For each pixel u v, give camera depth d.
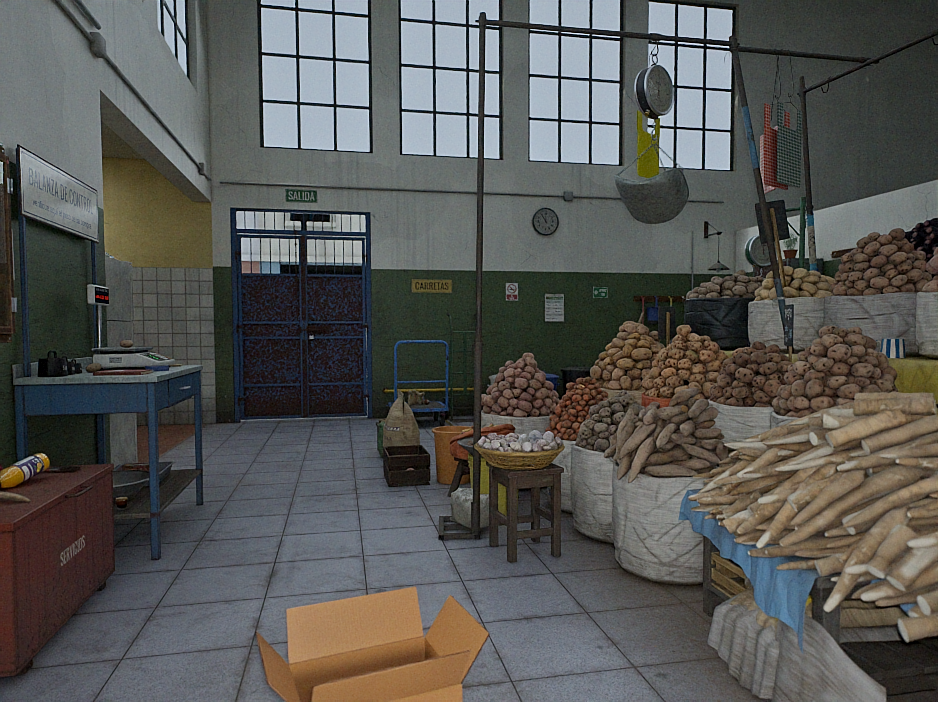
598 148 8.399
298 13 7.561
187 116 6.268
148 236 7.262
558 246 8.242
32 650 2.035
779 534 1.784
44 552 2.122
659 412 2.682
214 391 7.471
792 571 1.686
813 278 3.535
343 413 7.809
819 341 2.597
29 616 2.017
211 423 7.478
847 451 1.722
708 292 4.170
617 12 8.376
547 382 4.404
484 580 2.735
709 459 2.637
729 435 2.973
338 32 7.682
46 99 3.233
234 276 7.469
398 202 7.809
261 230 7.508
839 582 1.517
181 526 3.521
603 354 4.194
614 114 8.424
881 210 6.404
